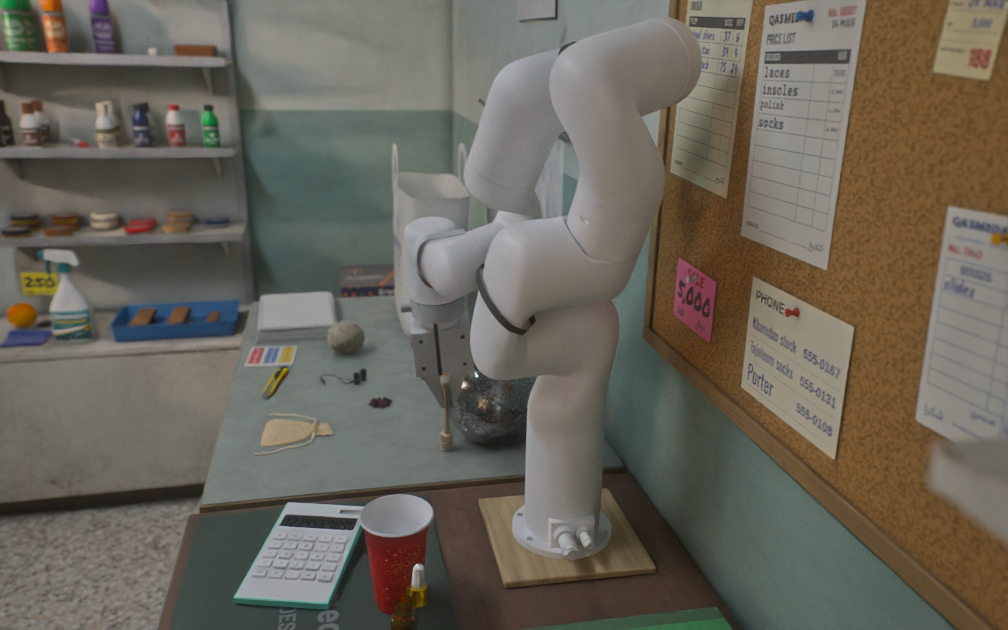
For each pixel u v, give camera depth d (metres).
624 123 0.730
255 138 2.654
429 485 1.181
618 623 0.870
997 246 0.519
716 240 0.884
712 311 0.897
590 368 0.942
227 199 2.676
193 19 2.495
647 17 1.082
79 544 2.399
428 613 0.911
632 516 1.106
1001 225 0.515
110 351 2.393
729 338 0.866
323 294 1.940
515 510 1.098
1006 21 0.509
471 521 1.089
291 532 1.022
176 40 2.504
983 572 0.549
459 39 2.535
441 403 1.238
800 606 0.795
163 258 2.697
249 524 1.071
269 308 1.836
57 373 2.377
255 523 1.074
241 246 2.732
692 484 1.017
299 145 2.687
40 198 2.572
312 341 1.720
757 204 0.795
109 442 2.471
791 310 0.733
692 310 0.947
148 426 2.478
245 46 2.564
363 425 1.352
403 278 1.738
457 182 1.860
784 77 0.740
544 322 0.908
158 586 2.219
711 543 0.975
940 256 0.565
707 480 0.975
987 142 0.525
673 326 1.006
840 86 0.663
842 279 0.673
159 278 2.715
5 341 2.426
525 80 0.835
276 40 2.575
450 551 1.025
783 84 0.742
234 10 2.527
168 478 2.542
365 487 1.167
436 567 0.988
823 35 0.682
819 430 0.713
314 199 2.751
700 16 0.896
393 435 1.319
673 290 1.000
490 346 0.895
